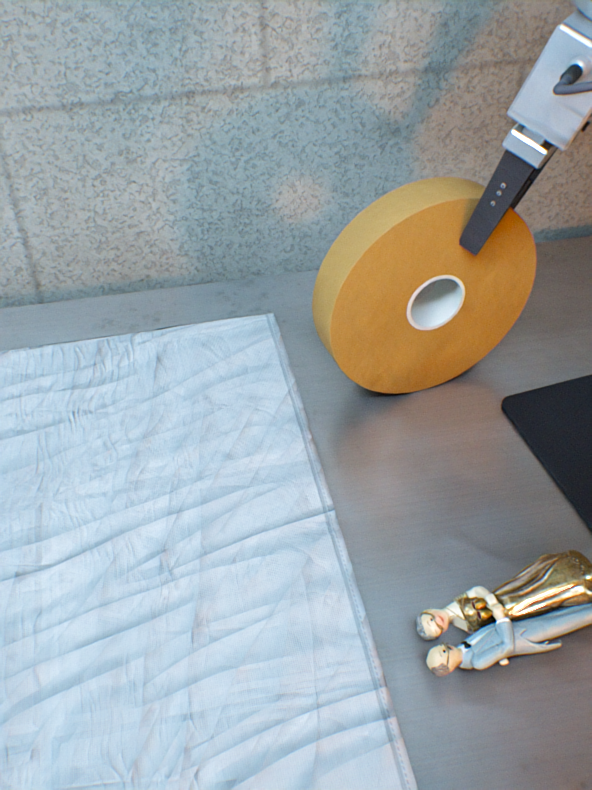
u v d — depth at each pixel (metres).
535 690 0.495
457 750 0.472
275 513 0.586
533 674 0.503
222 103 0.704
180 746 0.473
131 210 0.750
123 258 0.778
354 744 0.471
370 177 0.769
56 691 0.497
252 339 0.717
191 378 0.684
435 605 0.537
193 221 0.767
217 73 0.687
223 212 0.766
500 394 0.669
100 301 0.765
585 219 0.838
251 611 0.532
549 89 0.494
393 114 0.735
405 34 0.693
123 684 0.499
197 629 0.524
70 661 0.510
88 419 0.654
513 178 0.540
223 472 0.613
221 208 0.763
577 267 0.785
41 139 0.697
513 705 0.489
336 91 0.714
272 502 0.594
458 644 0.517
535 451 0.623
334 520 0.582
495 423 0.647
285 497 0.596
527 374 0.685
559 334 0.719
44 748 0.474
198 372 0.689
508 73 0.729
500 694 0.494
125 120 0.699
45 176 0.717
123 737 0.476
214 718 0.484
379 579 0.551
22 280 0.775
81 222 0.749
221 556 0.561
